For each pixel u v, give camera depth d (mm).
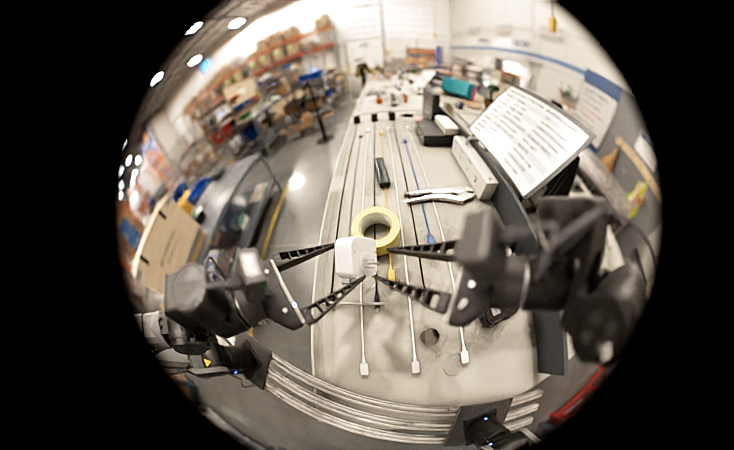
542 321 223
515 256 130
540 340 206
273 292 167
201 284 76
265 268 186
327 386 203
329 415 157
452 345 268
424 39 7085
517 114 402
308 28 5370
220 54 3622
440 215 475
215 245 1156
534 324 248
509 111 434
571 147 232
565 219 78
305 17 4445
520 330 253
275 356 238
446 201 506
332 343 283
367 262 278
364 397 197
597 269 54
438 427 126
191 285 67
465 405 154
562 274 81
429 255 209
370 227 465
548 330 194
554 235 65
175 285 53
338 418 154
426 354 263
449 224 455
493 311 284
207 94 5812
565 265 79
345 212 502
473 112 1056
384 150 697
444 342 275
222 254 1054
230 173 1266
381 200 522
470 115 1001
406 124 868
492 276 93
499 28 2699
